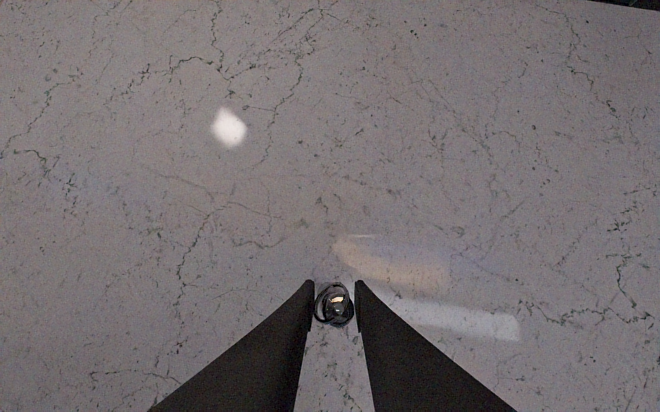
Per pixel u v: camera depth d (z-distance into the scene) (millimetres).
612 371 243
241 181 280
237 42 318
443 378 57
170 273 259
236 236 268
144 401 236
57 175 280
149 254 263
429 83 307
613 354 246
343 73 309
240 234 268
